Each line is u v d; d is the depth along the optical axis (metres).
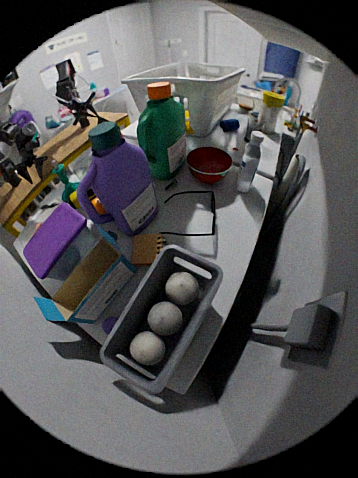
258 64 1.559
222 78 0.432
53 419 0.080
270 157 0.604
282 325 0.273
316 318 0.178
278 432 0.108
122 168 0.286
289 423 0.108
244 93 1.260
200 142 0.654
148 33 1.531
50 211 0.517
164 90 0.325
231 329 0.738
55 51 0.788
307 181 0.522
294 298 0.329
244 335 0.525
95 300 0.308
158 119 0.361
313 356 0.163
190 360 0.304
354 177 0.218
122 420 0.151
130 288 0.385
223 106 0.681
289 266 0.443
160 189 0.528
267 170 0.563
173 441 0.139
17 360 0.125
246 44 1.399
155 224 0.466
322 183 0.381
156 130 0.380
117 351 0.277
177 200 0.503
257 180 0.537
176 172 0.541
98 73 1.486
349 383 0.077
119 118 0.778
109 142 0.245
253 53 1.486
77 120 0.554
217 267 0.310
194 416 0.242
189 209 0.486
